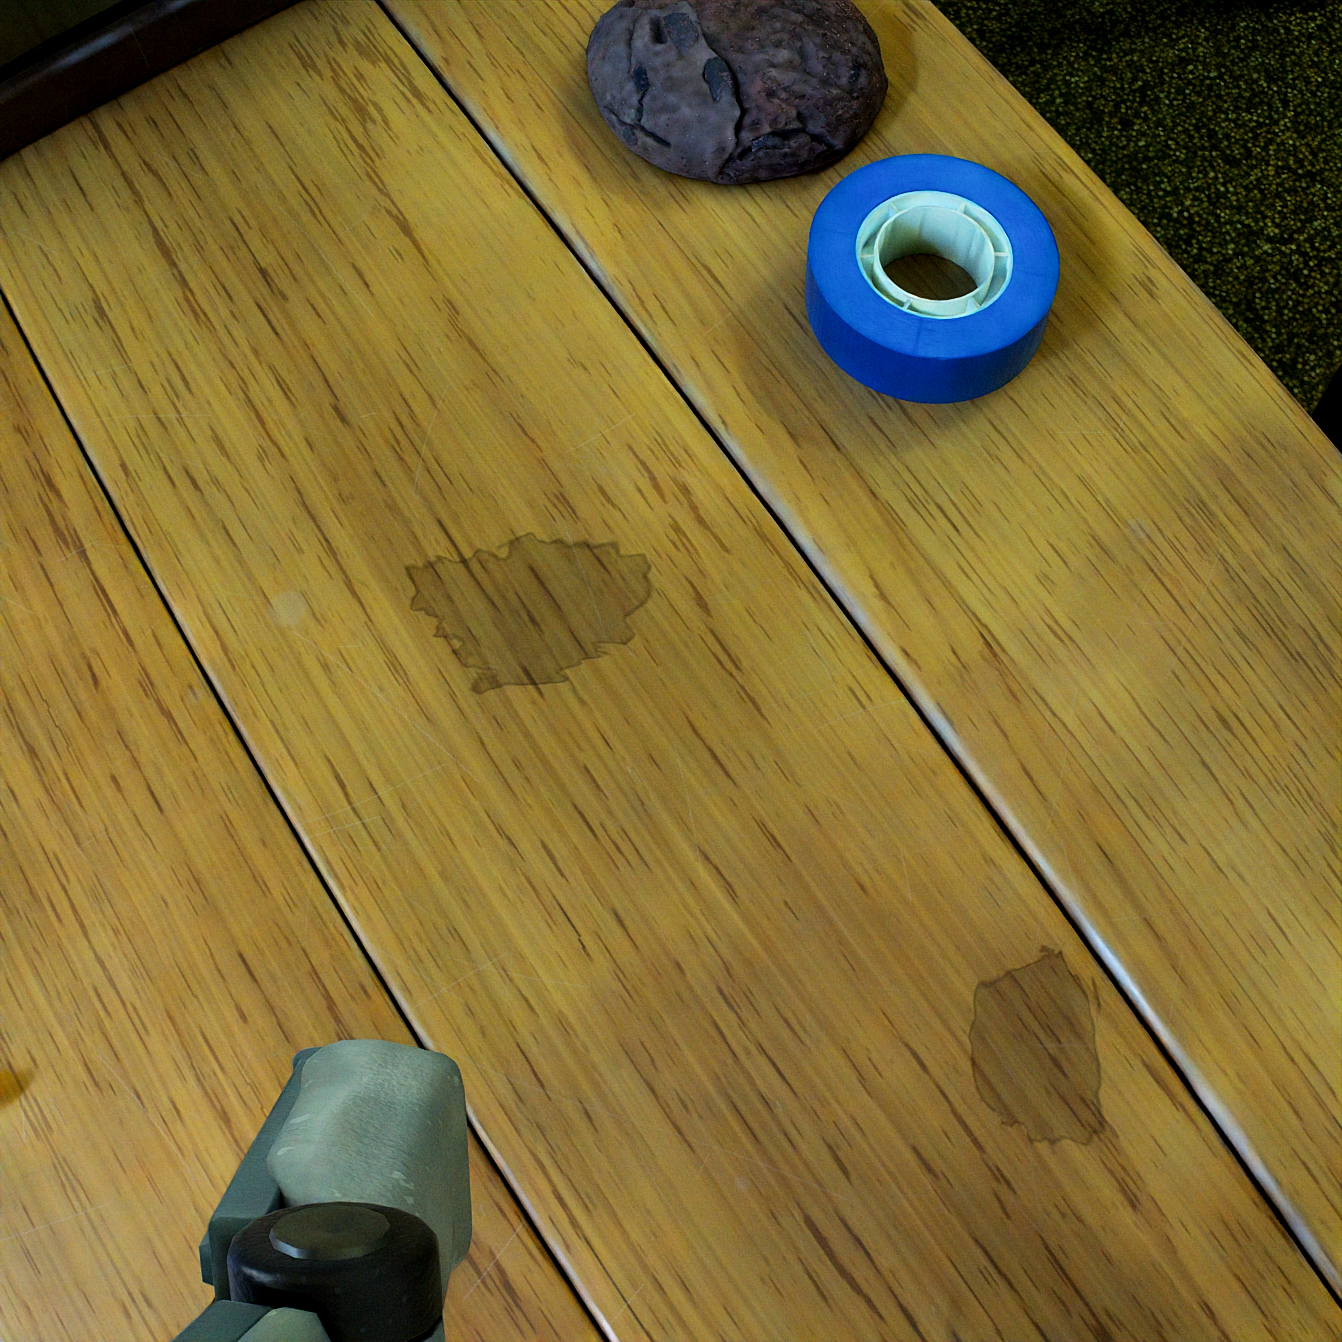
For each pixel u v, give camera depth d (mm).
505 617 393
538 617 393
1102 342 418
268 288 427
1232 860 370
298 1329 88
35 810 378
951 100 446
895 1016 359
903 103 446
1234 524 399
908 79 449
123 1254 342
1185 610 392
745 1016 360
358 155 442
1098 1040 356
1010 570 396
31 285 430
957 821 374
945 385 404
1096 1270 339
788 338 419
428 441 410
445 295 425
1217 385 413
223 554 400
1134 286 424
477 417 412
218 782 380
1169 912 366
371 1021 360
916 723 383
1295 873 369
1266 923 365
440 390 415
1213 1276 337
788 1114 352
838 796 377
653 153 431
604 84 435
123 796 379
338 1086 124
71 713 386
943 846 372
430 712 385
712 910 368
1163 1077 353
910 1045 357
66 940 367
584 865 372
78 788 380
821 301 404
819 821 375
